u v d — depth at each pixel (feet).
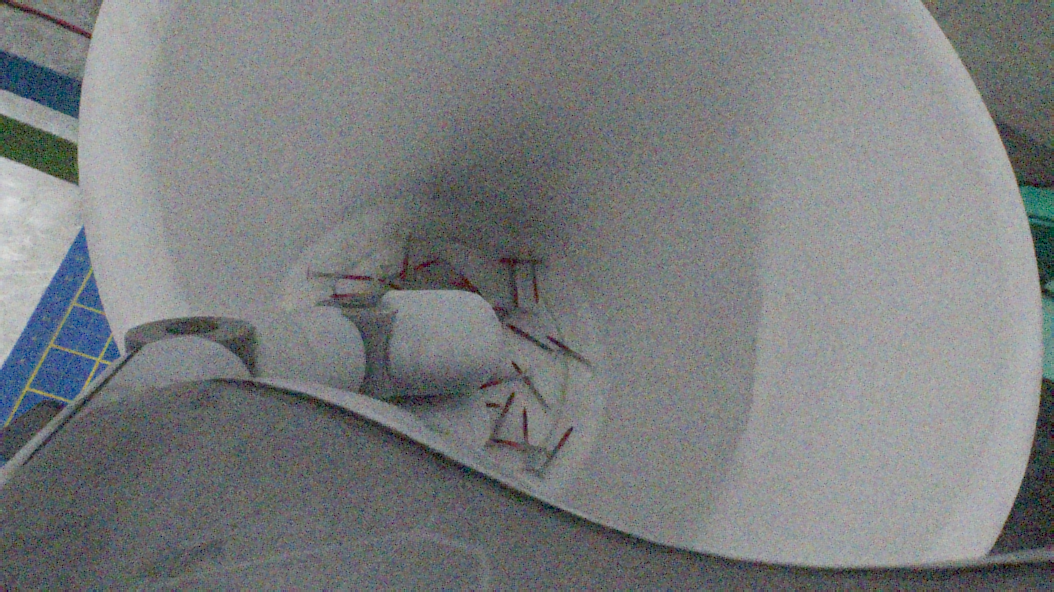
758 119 1.078
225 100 0.738
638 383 1.436
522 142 1.367
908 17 0.872
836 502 0.795
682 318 1.331
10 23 1.413
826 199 1.027
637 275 1.437
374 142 1.264
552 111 1.277
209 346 0.229
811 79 0.988
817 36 0.952
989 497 0.673
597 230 1.474
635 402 1.423
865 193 0.970
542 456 1.488
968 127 0.850
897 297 0.912
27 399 1.219
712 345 1.243
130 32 0.529
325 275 1.416
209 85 0.675
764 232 1.136
